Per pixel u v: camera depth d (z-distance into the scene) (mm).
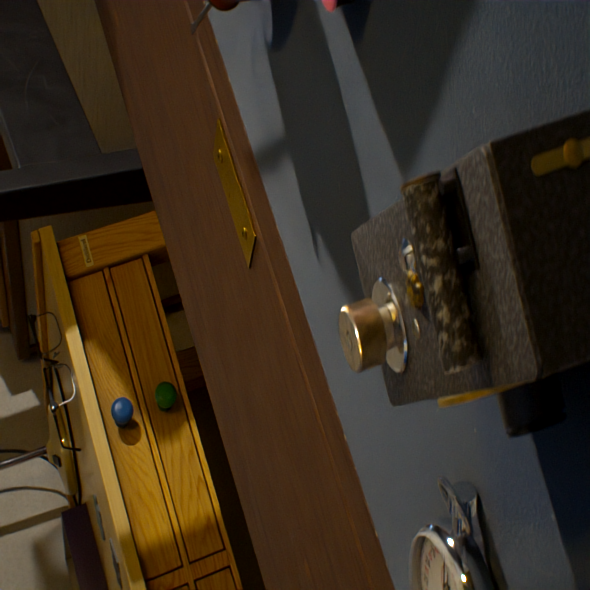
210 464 2245
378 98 433
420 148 407
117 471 1656
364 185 464
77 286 1745
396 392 357
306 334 579
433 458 456
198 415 2275
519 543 398
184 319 2340
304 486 642
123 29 847
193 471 1672
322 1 434
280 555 729
